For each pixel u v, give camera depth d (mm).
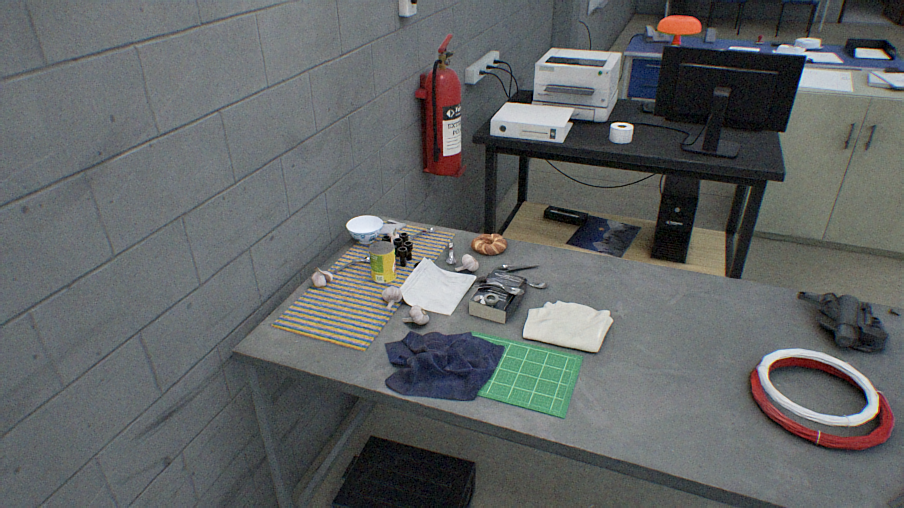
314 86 1880
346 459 2319
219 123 1524
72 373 1257
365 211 2344
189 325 1552
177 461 1601
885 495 1173
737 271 2801
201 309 1583
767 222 3635
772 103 2513
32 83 1077
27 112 1077
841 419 1273
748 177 2533
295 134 1831
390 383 1442
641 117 3076
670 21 4630
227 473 1815
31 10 1054
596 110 3002
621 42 8302
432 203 2993
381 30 2211
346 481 2048
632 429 1322
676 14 9848
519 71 4058
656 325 1630
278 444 1769
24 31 1049
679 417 1349
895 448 1269
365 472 2078
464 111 3190
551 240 3326
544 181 4461
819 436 1263
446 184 3131
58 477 1270
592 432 1316
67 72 1133
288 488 1868
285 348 1572
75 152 1176
